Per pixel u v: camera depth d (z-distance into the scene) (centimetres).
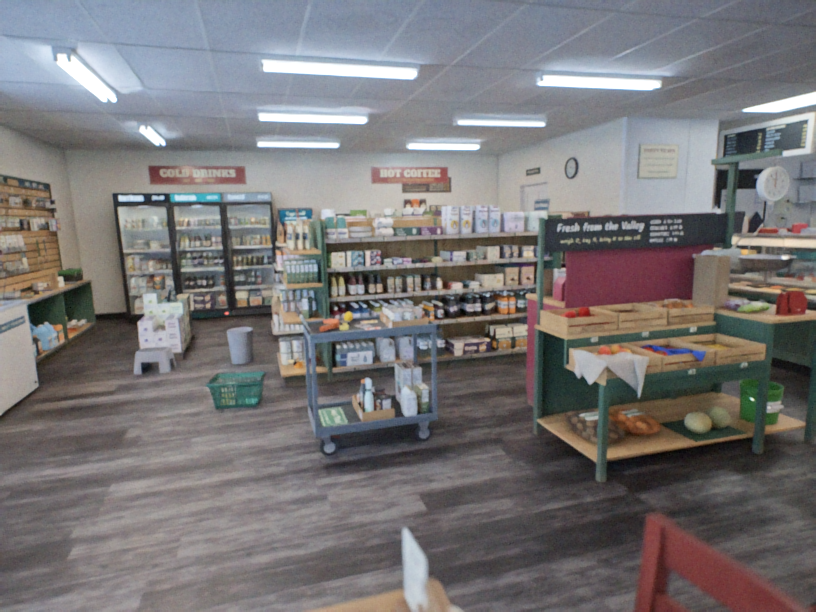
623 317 327.4
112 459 341.7
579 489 288.1
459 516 264.9
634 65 431.7
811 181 892.2
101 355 617.8
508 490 288.7
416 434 351.5
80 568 234.5
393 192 959.4
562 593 210.1
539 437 356.3
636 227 358.0
